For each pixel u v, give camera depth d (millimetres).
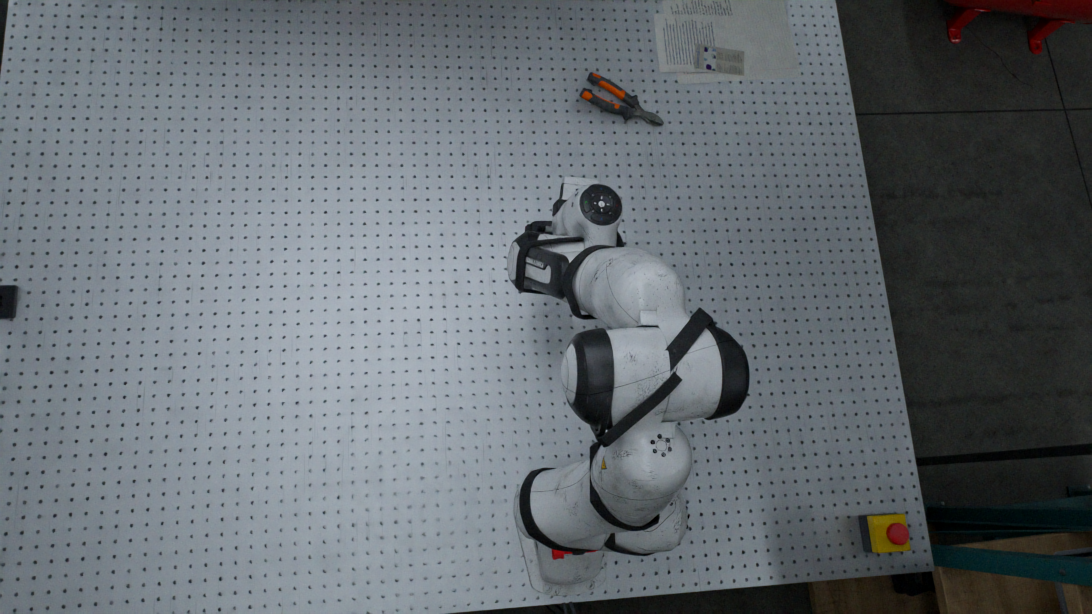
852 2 2864
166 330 1447
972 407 2535
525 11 1719
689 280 1617
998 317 2629
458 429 1477
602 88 1699
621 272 937
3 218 1455
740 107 1735
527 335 1540
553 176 1632
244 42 1608
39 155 1493
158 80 1563
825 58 1799
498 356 1534
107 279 1454
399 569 1402
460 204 1588
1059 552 1662
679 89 1725
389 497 1430
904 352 2549
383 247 1543
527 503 1095
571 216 1239
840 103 1775
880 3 2881
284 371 1458
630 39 1739
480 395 1499
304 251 1519
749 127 1726
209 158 1538
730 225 1661
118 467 1379
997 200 2743
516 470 1473
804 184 1710
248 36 1613
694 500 1507
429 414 1476
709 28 1773
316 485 1417
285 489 1408
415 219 1567
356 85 1620
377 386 1476
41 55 1542
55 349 1412
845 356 1624
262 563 1373
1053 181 2795
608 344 864
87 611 1317
